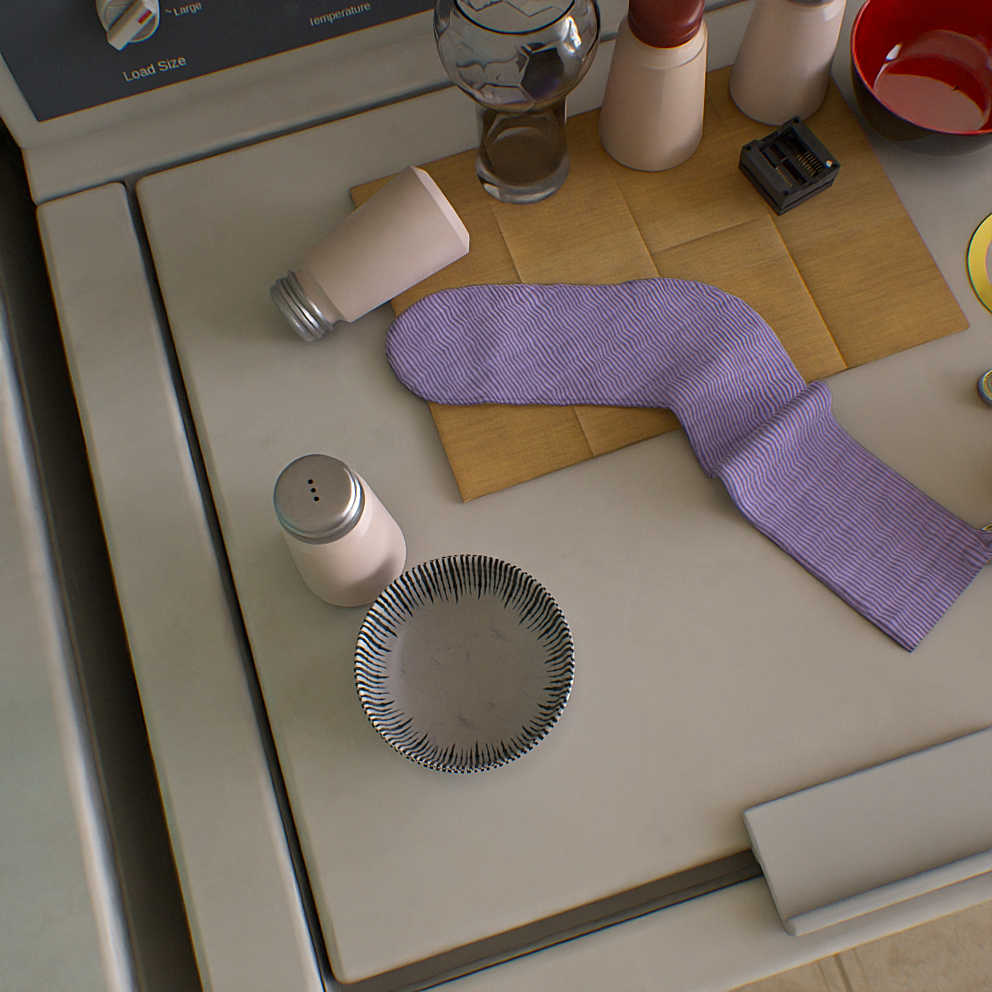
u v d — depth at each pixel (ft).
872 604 1.936
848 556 1.964
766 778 1.861
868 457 2.021
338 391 2.119
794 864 1.795
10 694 1.965
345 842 1.858
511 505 2.032
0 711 1.956
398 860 1.845
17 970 1.820
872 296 2.119
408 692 1.906
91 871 1.867
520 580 1.860
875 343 2.088
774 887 1.785
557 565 1.993
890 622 1.925
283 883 1.846
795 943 1.782
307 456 1.697
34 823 1.893
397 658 1.917
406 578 1.853
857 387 2.076
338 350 2.147
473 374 2.088
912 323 2.097
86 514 2.398
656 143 2.148
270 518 2.045
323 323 2.070
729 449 2.037
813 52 2.057
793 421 1.936
